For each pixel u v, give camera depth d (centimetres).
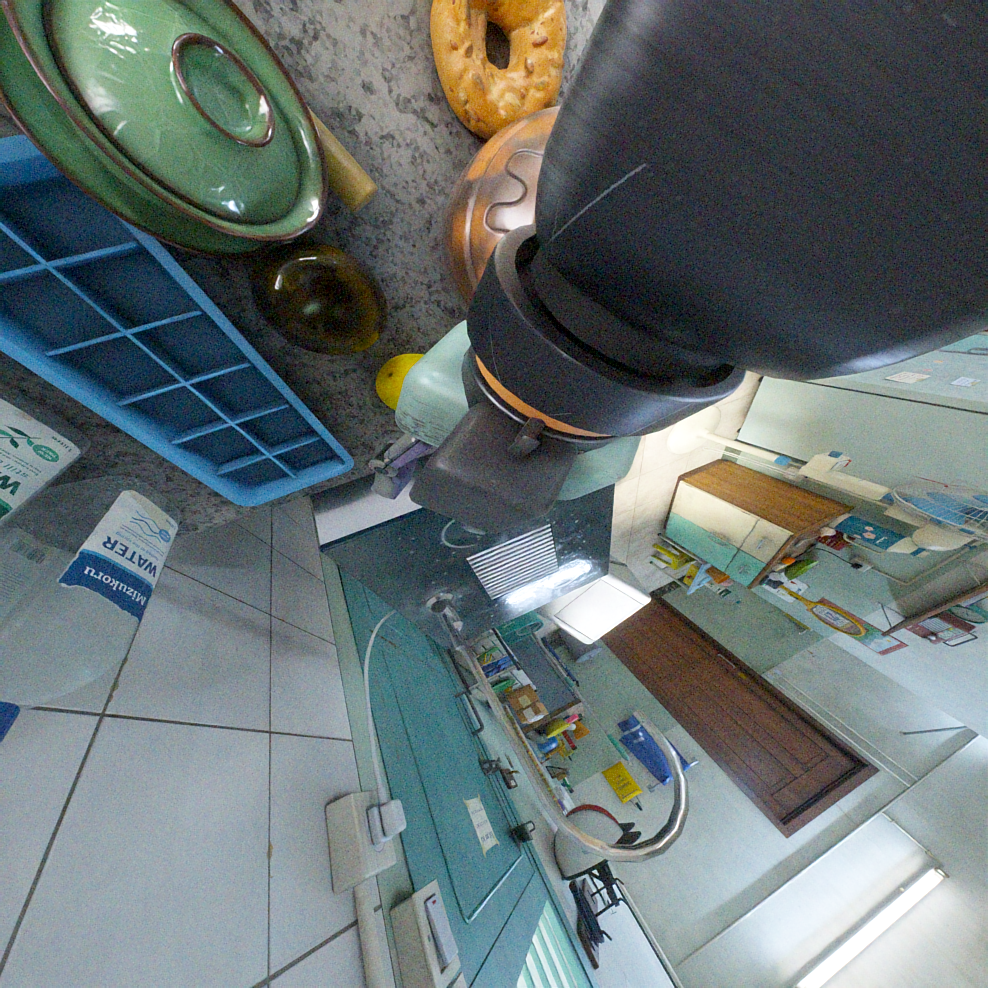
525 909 74.7
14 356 19.8
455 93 20.8
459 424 5.9
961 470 144.0
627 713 307.4
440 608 43.4
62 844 20.4
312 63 19.0
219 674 38.1
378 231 25.0
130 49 12.5
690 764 266.9
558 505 44.9
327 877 34.9
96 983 18.5
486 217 18.8
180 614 38.3
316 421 29.3
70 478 27.7
